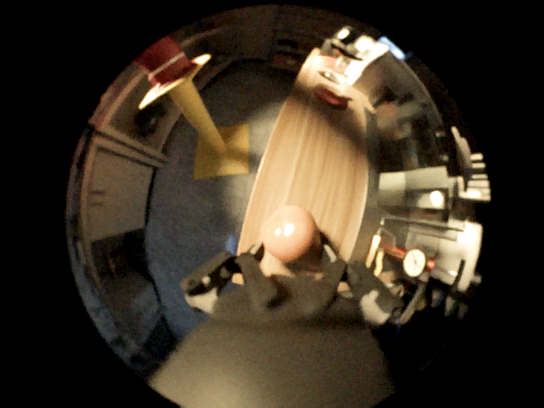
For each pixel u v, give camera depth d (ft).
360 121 0.585
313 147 0.548
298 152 0.539
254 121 2.791
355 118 0.576
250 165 2.920
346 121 0.566
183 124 2.374
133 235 2.310
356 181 0.606
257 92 2.646
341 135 0.568
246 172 2.884
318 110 0.531
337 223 0.605
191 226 2.804
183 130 2.417
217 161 2.731
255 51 1.477
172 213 2.662
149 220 2.487
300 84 0.491
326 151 0.561
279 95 2.775
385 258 0.704
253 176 2.960
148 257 2.530
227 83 2.369
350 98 0.547
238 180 2.911
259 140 2.883
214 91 2.352
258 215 0.538
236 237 3.031
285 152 0.530
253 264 0.254
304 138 0.537
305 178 0.556
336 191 0.588
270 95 2.732
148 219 2.474
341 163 0.580
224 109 2.575
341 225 0.611
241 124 2.744
